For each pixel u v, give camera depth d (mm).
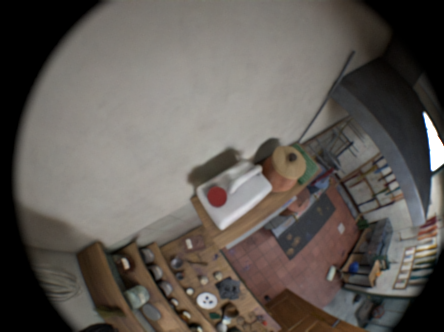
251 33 114
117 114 120
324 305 1371
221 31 99
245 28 104
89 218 206
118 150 163
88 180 148
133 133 162
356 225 2158
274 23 102
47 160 54
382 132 253
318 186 1523
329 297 1449
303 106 399
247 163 350
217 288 977
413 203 163
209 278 1022
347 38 131
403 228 998
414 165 160
